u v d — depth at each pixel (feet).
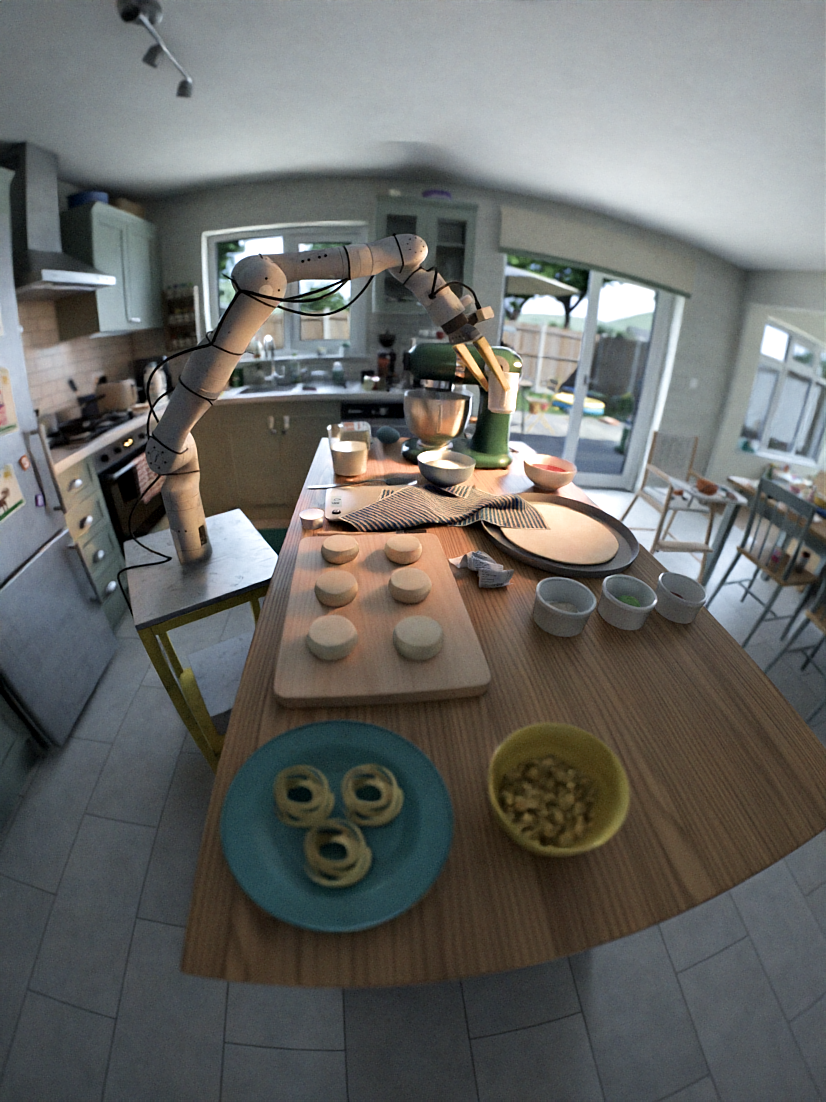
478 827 0.999
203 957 0.616
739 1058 1.086
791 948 1.710
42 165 2.960
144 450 6.312
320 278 2.172
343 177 6.571
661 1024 1.553
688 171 3.984
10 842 2.448
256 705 1.351
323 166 5.924
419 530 2.499
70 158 3.384
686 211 5.569
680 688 1.429
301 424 7.845
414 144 5.012
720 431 10.245
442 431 3.562
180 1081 1.184
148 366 7.220
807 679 4.785
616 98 2.760
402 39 2.266
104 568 5.184
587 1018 1.754
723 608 6.611
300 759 1.136
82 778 3.378
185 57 2.095
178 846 3.004
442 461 3.364
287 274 2.088
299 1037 1.689
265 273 1.823
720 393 9.820
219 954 0.632
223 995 1.889
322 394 7.457
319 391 7.582
